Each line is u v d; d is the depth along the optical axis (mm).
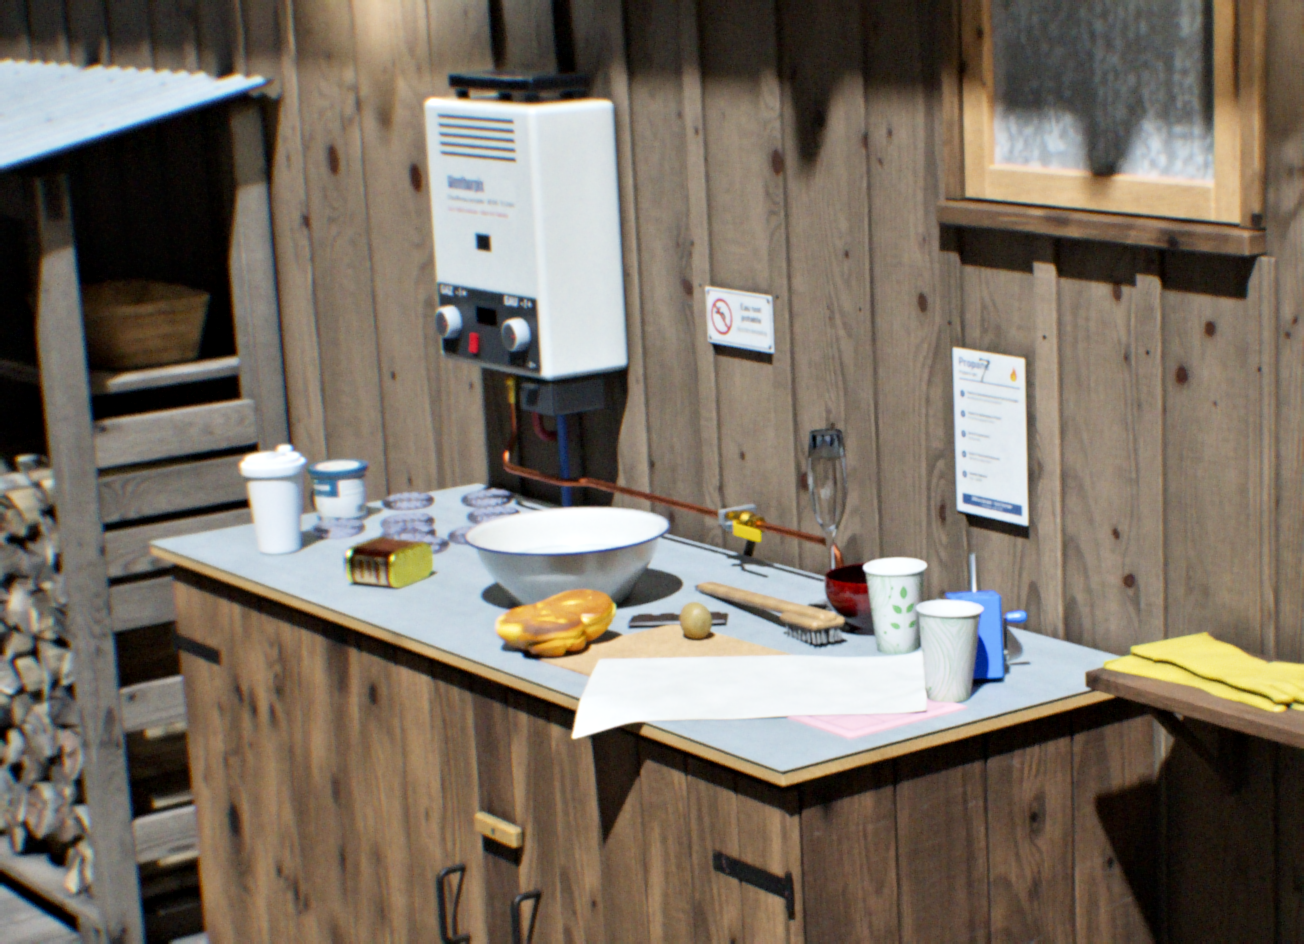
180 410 5194
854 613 3725
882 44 3783
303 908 4299
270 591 4150
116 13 5622
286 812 4287
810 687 3510
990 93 3639
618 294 4343
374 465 5091
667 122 4204
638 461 4411
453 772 3851
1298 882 3444
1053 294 3592
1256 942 3508
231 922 4522
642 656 3676
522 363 4332
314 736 4166
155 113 5041
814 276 3990
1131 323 3502
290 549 4339
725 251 4147
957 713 3391
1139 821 3595
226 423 5246
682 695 3487
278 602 4193
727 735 3336
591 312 4318
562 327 4291
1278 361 3319
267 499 4305
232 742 4395
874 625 3667
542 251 4249
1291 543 3354
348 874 4158
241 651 4312
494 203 4320
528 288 4287
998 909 3469
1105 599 3629
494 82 4308
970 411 3756
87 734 5202
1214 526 3449
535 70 4397
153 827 5292
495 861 3801
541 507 4605
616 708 3457
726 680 3546
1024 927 3501
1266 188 3286
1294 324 3289
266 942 4427
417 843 3970
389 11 4784
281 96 5140
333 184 5045
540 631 3664
